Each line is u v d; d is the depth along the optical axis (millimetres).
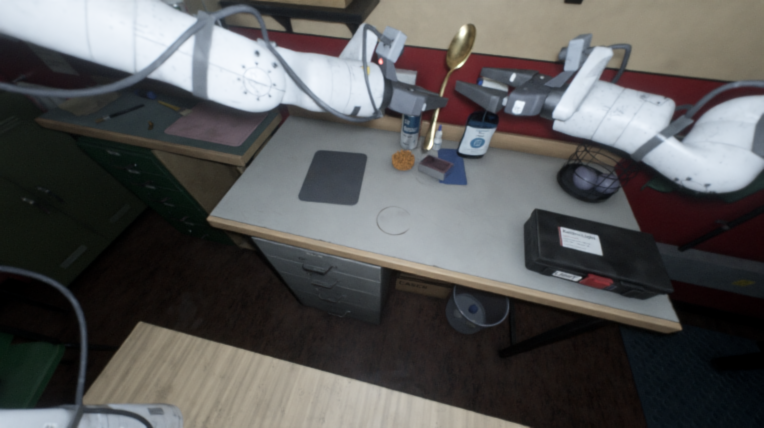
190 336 545
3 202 1169
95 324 1392
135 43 215
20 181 1205
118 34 207
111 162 1097
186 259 1626
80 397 303
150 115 1015
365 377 1259
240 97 265
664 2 555
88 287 1513
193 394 486
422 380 1254
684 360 1312
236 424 460
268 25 791
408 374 1269
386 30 359
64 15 189
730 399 1216
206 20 229
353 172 832
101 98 1071
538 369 1287
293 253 842
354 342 1352
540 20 627
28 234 1265
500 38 675
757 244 988
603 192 726
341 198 766
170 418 438
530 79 407
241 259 1630
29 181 1233
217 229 1463
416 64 776
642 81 674
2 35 199
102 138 978
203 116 1008
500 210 749
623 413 1186
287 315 1430
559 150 865
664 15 570
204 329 1382
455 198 775
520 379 1261
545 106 380
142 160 1056
